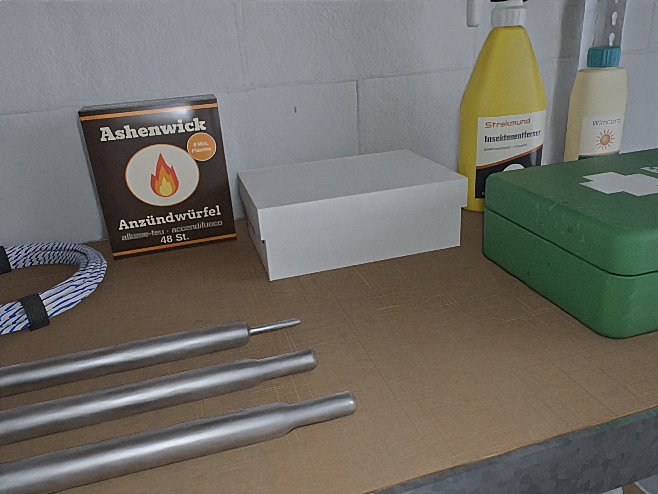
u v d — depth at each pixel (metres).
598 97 0.597
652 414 0.297
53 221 0.612
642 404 0.305
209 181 0.547
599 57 0.589
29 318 0.415
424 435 0.293
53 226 0.614
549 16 0.701
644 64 0.773
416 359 0.358
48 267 0.543
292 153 0.665
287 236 0.472
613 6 0.683
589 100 0.598
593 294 0.364
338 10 0.621
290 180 0.530
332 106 0.659
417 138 0.708
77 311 0.451
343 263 0.499
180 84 0.599
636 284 0.344
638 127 0.809
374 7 0.631
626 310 0.351
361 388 0.334
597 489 0.305
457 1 0.657
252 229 0.557
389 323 0.402
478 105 0.568
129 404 0.315
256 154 0.653
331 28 0.626
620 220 0.353
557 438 0.285
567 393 0.317
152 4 0.563
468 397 0.320
